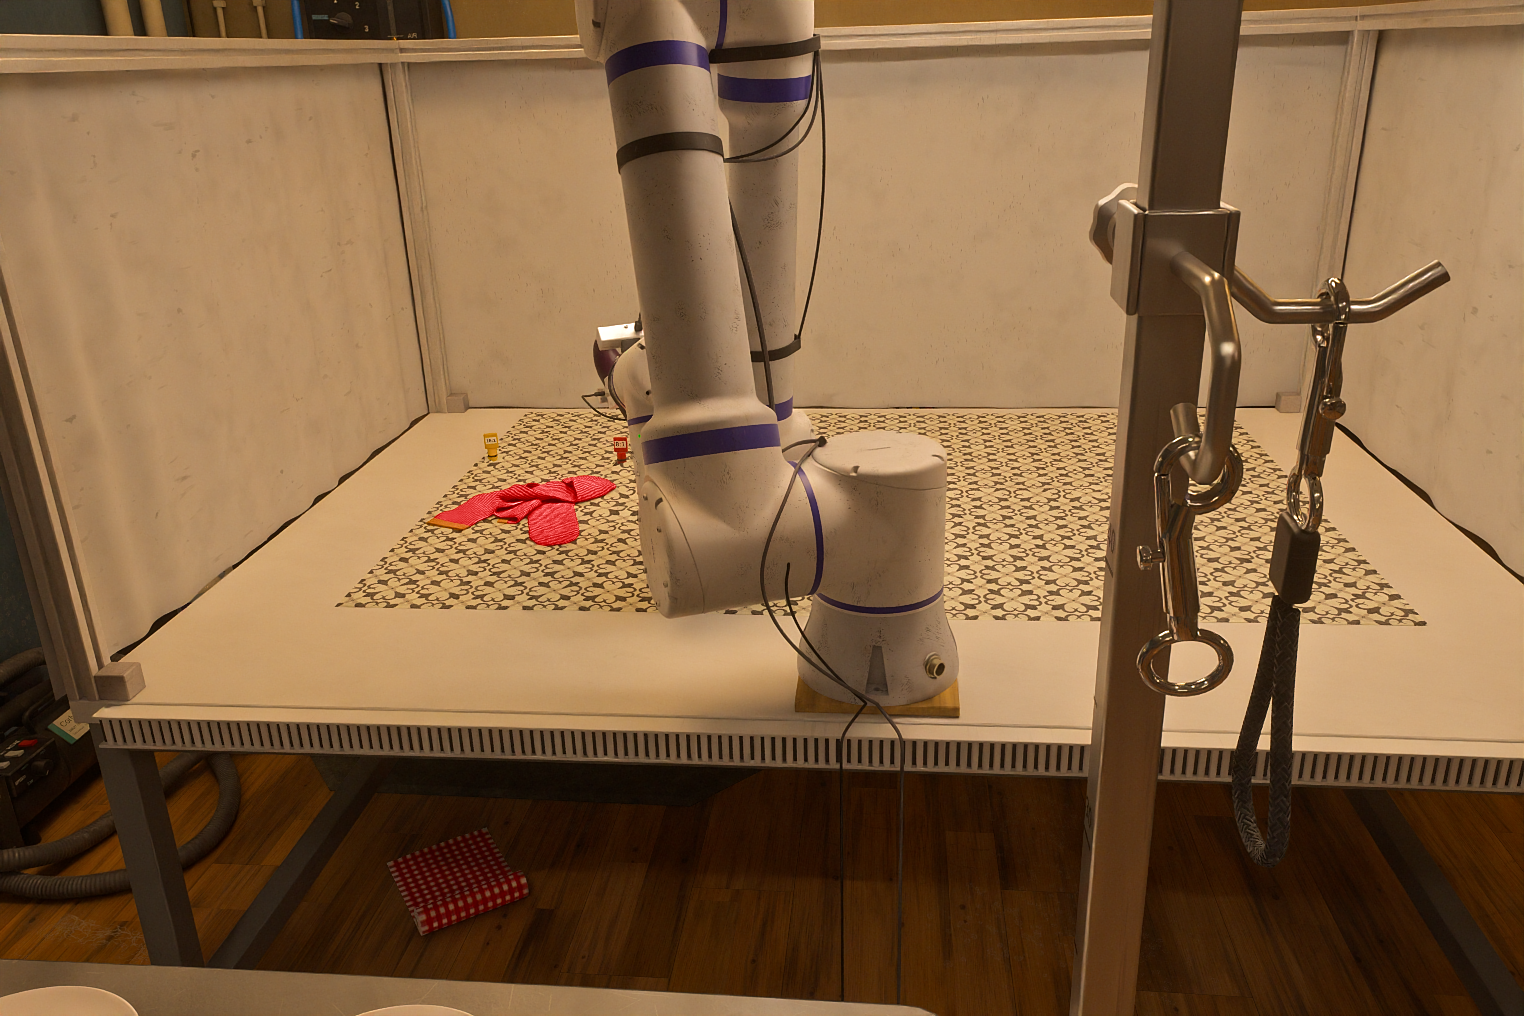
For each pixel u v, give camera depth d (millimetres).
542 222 2539
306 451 2132
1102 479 2138
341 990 814
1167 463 302
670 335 1308
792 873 2291
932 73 2355
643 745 1406
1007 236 2453
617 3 1286
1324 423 340
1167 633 321
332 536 1991
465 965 2087
